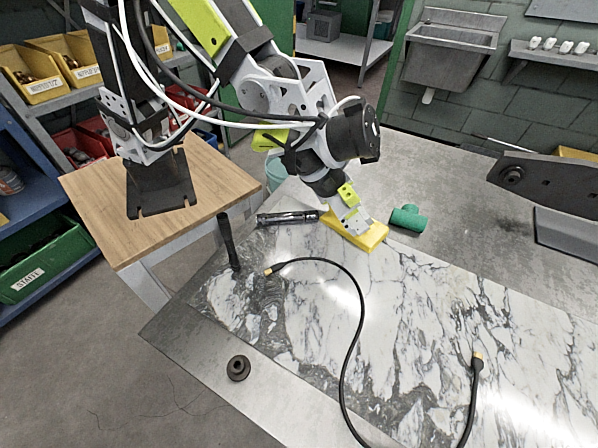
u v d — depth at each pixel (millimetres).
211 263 459
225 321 389
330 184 384
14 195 1111
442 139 2234
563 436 314
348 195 387
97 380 1068
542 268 477
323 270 454
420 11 1777
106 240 460
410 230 527
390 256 478
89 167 593
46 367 1094
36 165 1261
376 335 384
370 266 463
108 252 443
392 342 378
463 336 387
